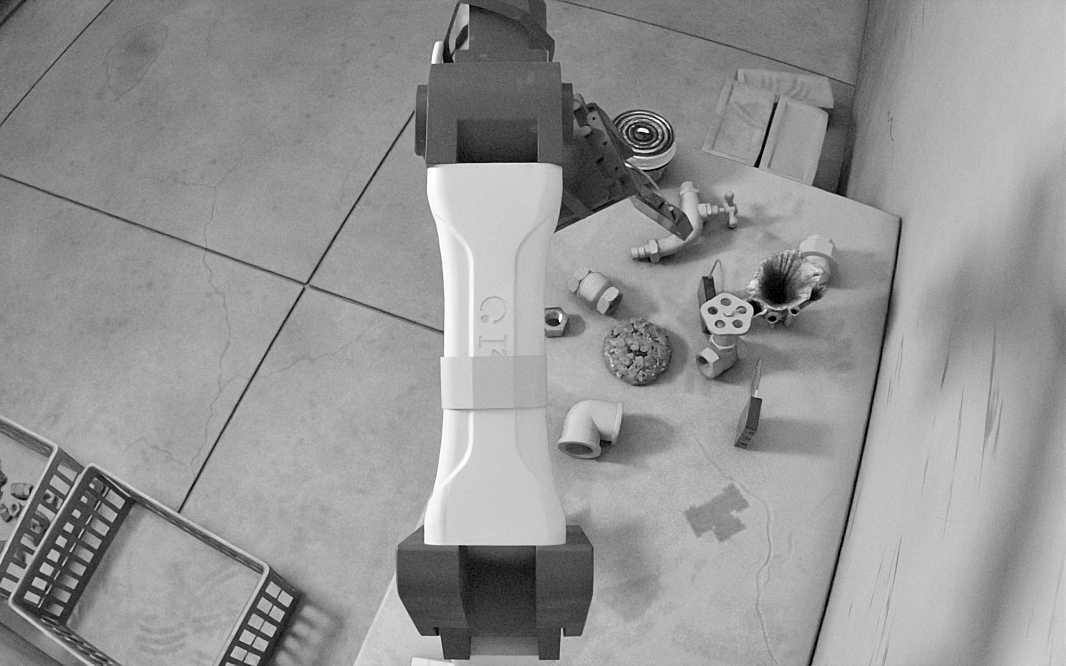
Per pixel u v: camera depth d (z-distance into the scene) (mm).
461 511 374
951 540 540
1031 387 486
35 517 1296
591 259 1006
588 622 795
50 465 1310
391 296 1711
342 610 1395
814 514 847
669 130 1019
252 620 1377
